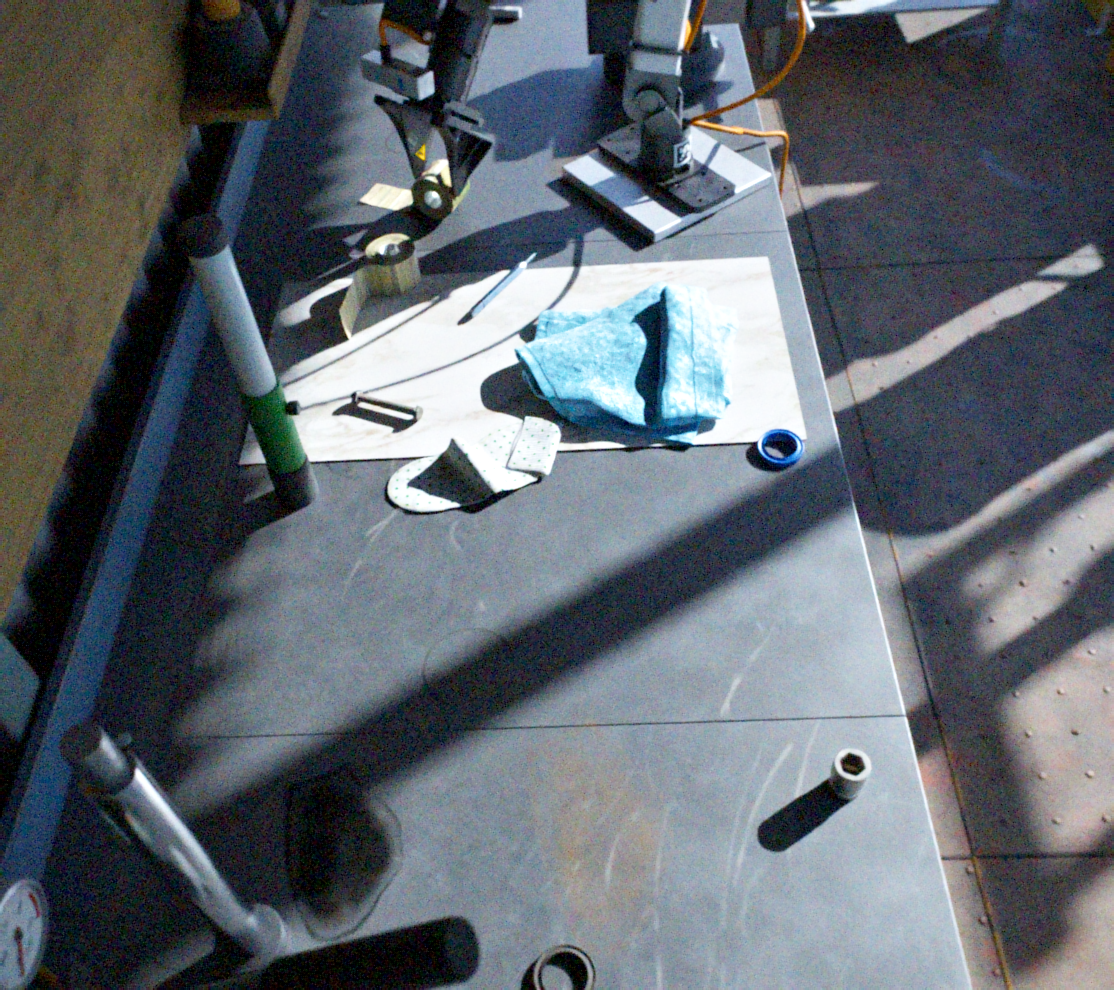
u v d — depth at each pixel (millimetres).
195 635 968
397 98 1548
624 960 764
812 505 1018
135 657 956
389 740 888
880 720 871
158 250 1285
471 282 1263
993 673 1902
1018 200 2775
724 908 783
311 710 910
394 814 846
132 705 925
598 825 829
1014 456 2222
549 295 1238
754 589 961
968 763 1798
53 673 879
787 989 745
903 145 2967
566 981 757
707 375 1095
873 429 2295
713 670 910
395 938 465
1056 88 3103
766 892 788
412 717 900
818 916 775
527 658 930
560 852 817
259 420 963
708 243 1285
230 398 1165
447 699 909
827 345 2471
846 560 975
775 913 778
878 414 2322
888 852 801
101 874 829
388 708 907
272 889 813
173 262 1365
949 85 3150
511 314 1221
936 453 2241
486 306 1233
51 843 845
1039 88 3108
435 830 835
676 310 1118
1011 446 2240
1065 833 1711
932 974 745
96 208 938
